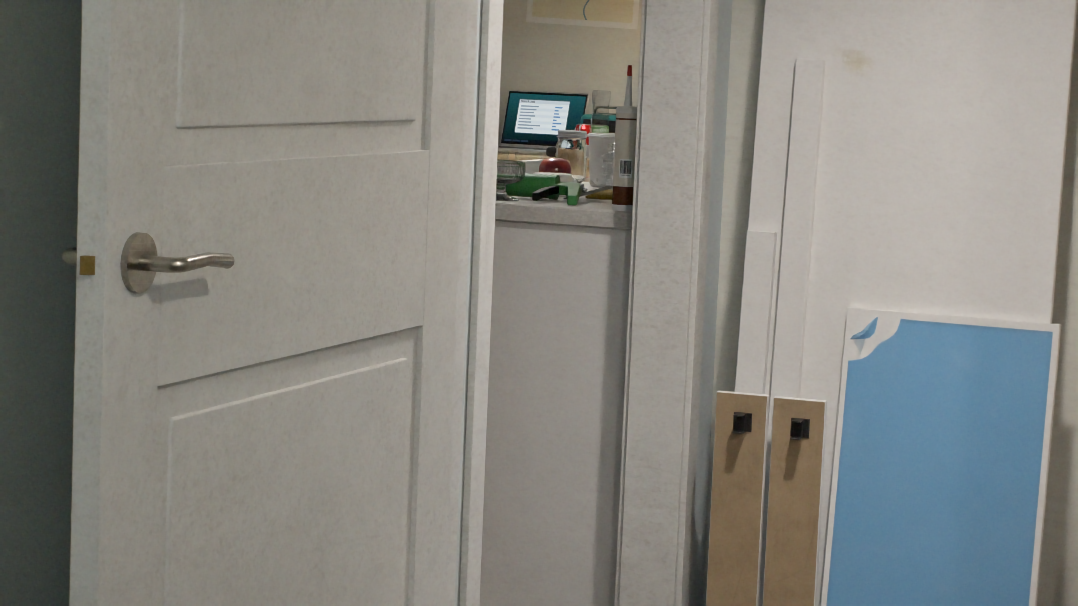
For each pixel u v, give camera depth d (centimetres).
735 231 502.1
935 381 471.2
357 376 309.2
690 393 489.6
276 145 283.8
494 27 383.5
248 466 282.3
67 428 282.1
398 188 316.1
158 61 254.8
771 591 480.5
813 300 483.3
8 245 268.3
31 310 273.4
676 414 490.3
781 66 485.8
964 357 469.2
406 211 319.1
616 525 507.2
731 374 505.0
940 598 468.9
